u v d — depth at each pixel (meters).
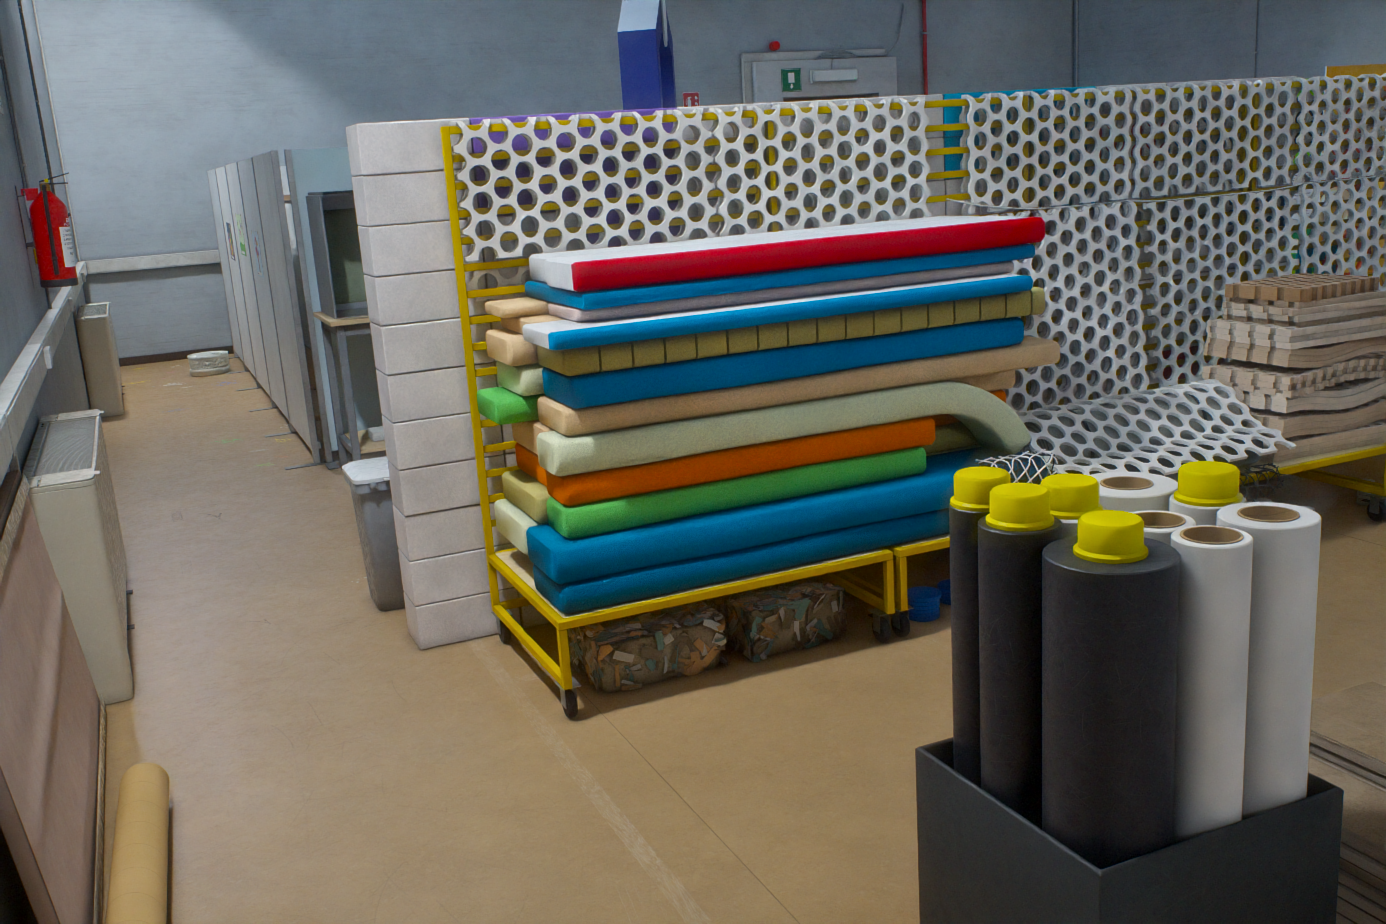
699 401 3.733
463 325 4.038
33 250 6.244
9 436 3.373
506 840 3.008
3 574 2.900
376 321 4.052
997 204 4.811
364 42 12.328
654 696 3.762
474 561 4.270
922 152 4.582
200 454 7.697
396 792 3.280
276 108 12.118
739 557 3.775
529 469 4.001
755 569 3.806
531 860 2.913
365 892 2.828
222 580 5.171
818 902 2.674
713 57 13.813
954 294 3.917
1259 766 1.873
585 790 3.223
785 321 3.698
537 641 4.265
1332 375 4.732
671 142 4.214
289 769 3.451
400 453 4.096
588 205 4.138
